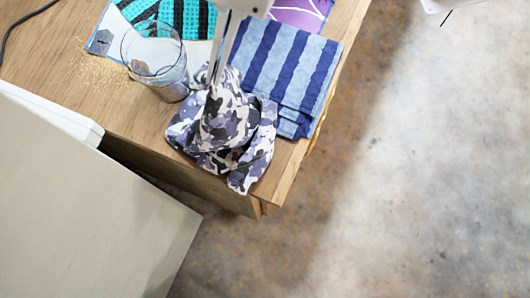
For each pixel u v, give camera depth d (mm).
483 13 1846
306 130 801
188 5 824
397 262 1629
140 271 1093
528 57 1804
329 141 1726
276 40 824
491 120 1746
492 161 1711
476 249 1640
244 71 812
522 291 1608
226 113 666
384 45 1814
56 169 542
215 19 842
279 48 821
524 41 1819
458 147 1723
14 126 438
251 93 797
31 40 842
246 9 530
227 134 706
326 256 1633
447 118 1748
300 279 1615
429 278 1617
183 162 793
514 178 1697
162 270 1318
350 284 1612
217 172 775
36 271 599
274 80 808
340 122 1743
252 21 825
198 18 834
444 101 1763
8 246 512
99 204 702
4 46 830
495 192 1685
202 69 692
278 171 790
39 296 637
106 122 808
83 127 645
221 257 1631
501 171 1703
